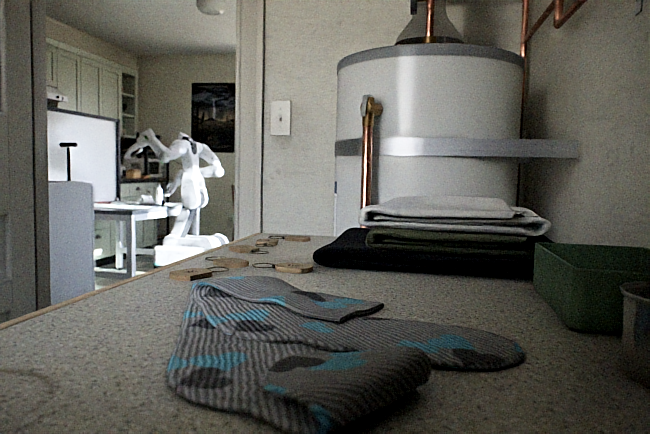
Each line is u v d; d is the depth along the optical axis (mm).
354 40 1678
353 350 337
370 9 1662
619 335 399
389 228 658
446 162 1102
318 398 234
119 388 281
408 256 628
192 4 4792
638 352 302
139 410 256
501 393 286
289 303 423
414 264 631
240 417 251
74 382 287
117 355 331
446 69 1086
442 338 364
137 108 7063
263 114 1750
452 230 644
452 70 1087
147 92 7029
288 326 371
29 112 1882
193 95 6913
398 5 1645
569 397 283
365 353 300
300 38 1709
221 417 251
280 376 278
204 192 4508
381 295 513
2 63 1765
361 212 668
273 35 1724
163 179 6889
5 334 367
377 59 1135
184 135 4408
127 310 437
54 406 258
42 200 2022
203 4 4212
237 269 631
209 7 4222
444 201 877
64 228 3068
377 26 1662
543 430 245
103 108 5734
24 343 349
